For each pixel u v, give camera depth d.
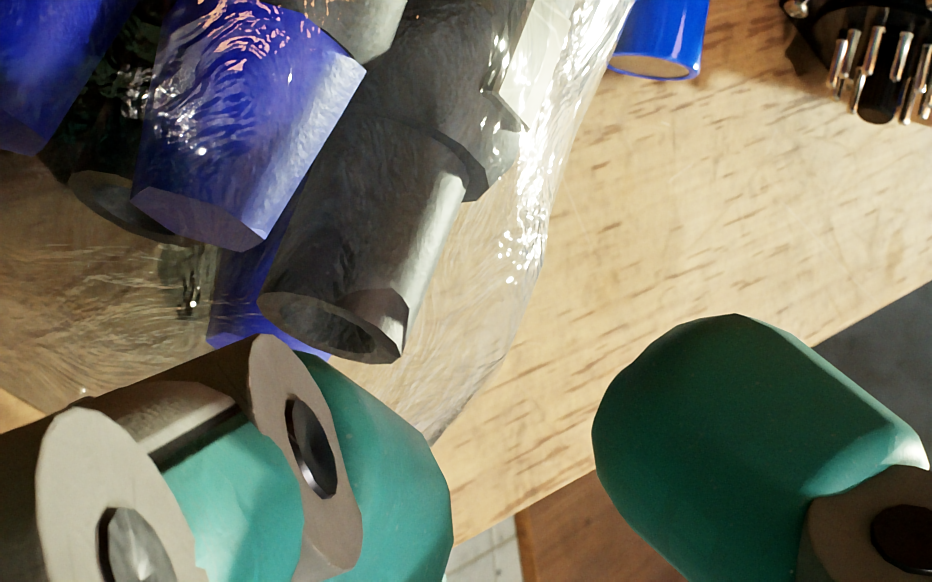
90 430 0.114
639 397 0.190
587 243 0.359
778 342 0.191
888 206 0.457
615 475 0.192
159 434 0.130
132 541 0.112
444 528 0.174
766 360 0.188
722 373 0.187
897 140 0.458
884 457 0.182
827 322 0.436
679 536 0.187
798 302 0.425
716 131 0.393
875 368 2.085
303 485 0.149
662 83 0.376
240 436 0.140
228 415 0.142
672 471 0.186
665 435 0.187
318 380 0.164
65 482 0.108
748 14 0.400
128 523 0.113
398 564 0.166
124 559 0.110
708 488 0.183
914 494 0.180
